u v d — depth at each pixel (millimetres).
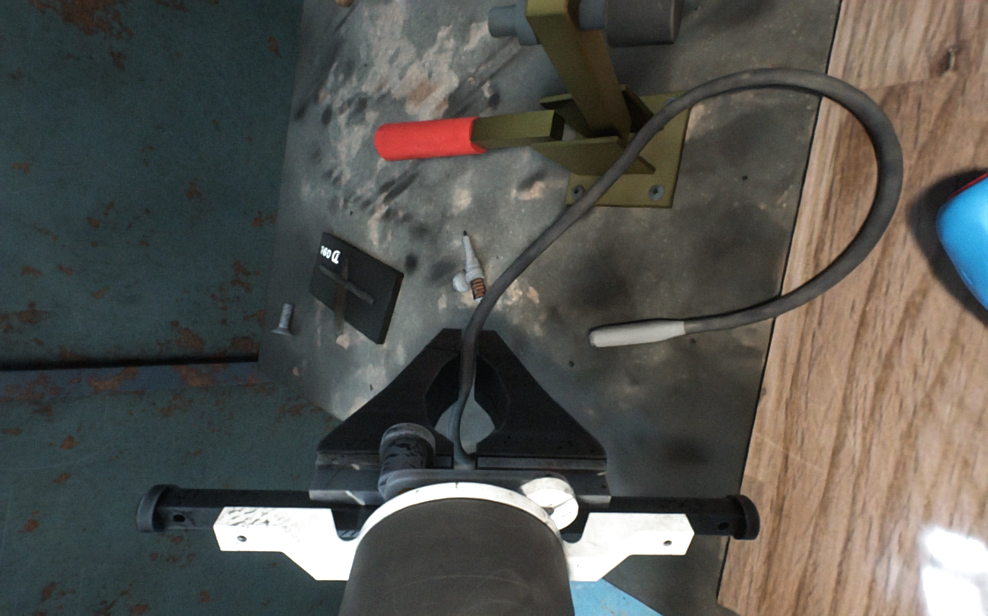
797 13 188
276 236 486
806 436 176
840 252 172
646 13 109
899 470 158
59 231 539
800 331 179
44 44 504
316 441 853
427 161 333
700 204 208
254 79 670
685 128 211
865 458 164
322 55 442
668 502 137
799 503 176
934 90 157
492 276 287
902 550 157
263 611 829
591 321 241
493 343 197
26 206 515
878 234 161
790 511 178
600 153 201
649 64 228
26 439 548
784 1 191
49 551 582
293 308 451
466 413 295
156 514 124
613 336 217
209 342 684
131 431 628
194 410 684
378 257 366
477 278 283
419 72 345
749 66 198
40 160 517
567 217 187
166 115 598
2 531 546
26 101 501
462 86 314
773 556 181
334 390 398
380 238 366
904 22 163
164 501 125
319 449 135
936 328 154
